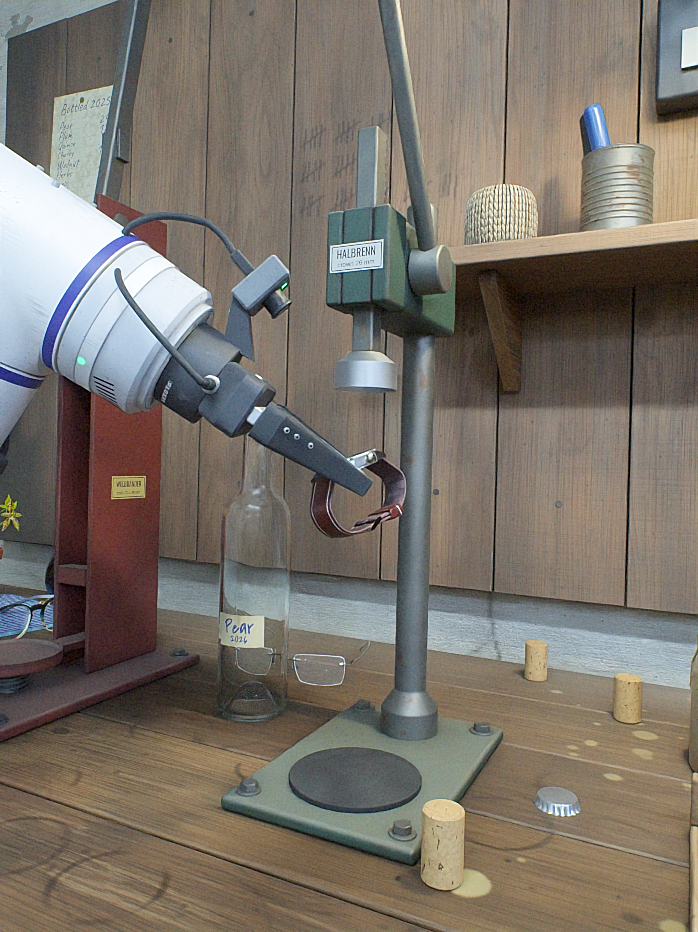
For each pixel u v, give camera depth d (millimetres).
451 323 586
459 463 837
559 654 821
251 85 975
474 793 497
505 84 818
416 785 477
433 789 481
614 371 761
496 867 407
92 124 1108
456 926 355
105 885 381
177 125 1033
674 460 734
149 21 1059
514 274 713
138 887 380
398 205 875
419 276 491
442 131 850
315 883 388
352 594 940
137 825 444
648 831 452
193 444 1014
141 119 1064
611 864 413
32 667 622
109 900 368
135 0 767
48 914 356
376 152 481
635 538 750
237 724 614
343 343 908
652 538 742
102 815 457
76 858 405
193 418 437
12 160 412
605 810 478
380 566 887
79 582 709
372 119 892
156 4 1053
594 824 459
